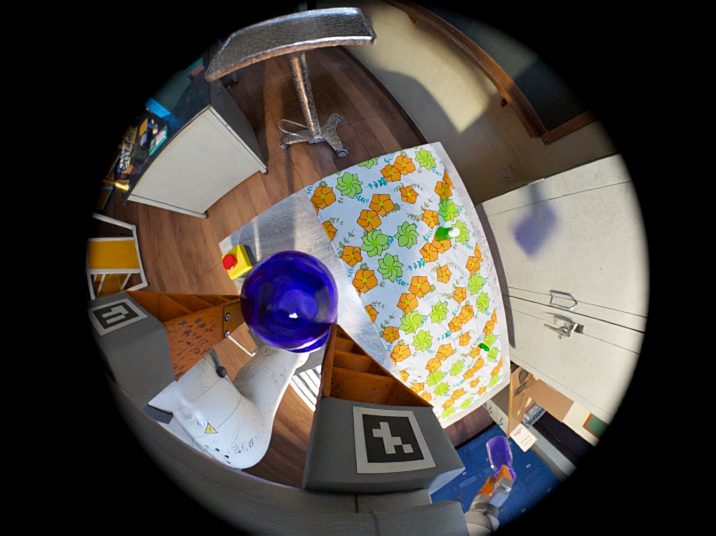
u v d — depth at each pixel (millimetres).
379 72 905
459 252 464
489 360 528
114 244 574
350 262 437
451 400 532
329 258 432
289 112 1043
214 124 438
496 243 570
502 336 523
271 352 288
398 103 1056
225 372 147
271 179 1119
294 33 209
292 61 363
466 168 943
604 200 127
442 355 498
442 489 1112
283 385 251
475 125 653
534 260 416
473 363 519
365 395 54
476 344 503
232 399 138
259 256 411
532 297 473
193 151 487
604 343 182
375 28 478
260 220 401
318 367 419
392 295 457
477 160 815
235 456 98
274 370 251
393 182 424
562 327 349
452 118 755
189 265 1102
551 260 347
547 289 393
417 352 485
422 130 1074
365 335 464
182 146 408
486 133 628
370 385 54
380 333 466
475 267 475
